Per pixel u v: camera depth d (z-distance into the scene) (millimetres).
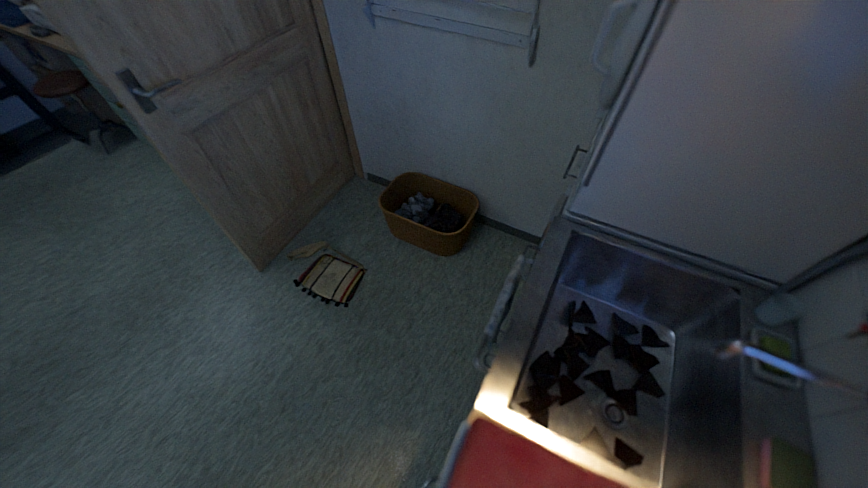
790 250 761
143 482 1330
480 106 1559
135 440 1417
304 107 1780
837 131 577
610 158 801
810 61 531
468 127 1675
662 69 628
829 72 530
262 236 1828
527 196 1823
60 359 1619
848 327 664
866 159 586
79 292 1838
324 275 1883
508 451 552
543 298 823
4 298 1813
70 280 1883
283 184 1843
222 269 1934
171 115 1219
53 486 1321
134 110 1115
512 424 656
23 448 1397
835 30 496
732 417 695
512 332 770
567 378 949
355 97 1884
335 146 2104
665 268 904
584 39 1177
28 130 2688
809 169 634
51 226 2119
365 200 2275
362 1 1455
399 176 2042
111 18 995
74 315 1756
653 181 793
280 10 1462
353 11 1509
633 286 1001
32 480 1332
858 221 659
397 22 1451
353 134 2104
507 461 543
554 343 1021
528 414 902
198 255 1992
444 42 1418
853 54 505
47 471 1350
